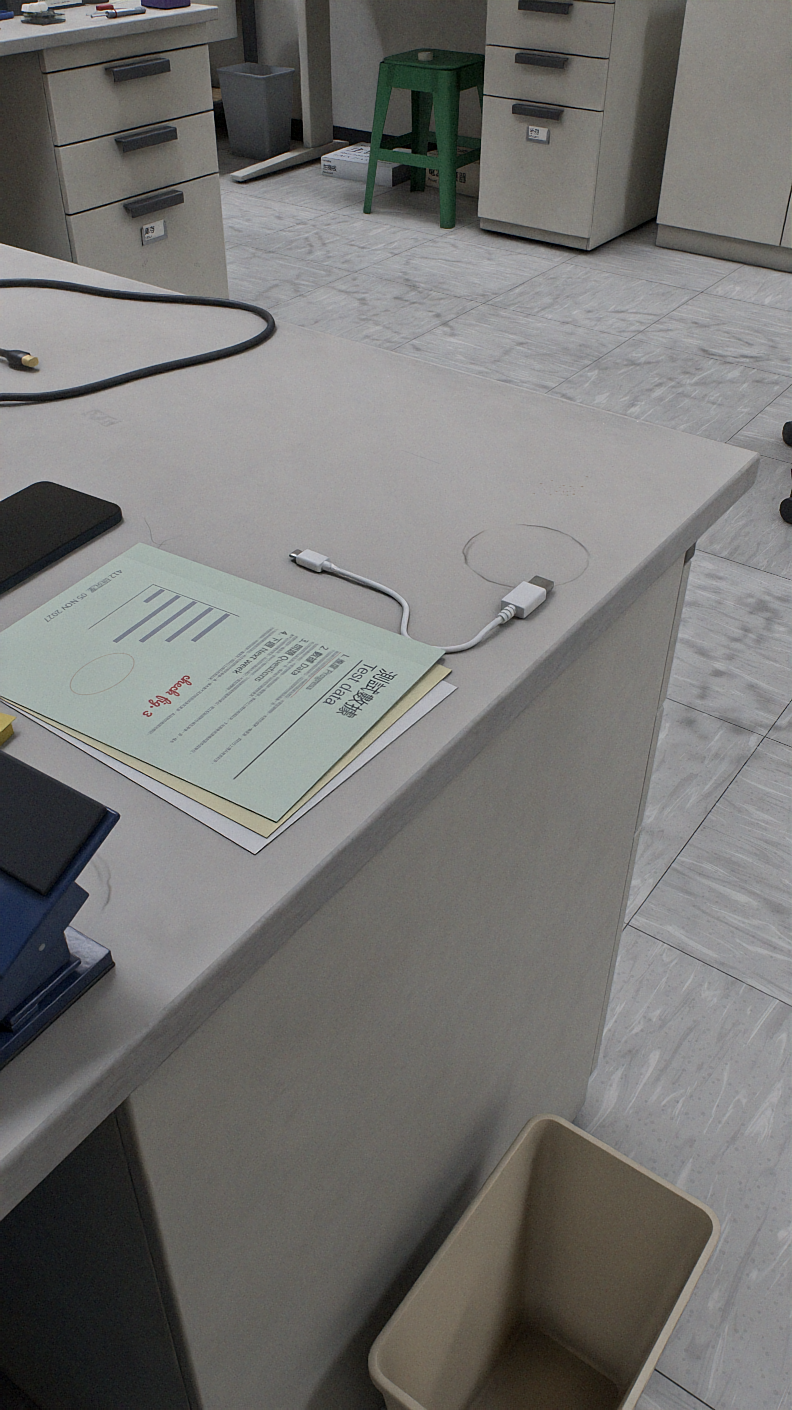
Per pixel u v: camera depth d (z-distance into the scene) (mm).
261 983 517
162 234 2643
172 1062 478
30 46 2187
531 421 831
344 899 555
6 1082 399
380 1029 656
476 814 656
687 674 1835
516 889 765
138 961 441
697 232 3528
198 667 587
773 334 3023
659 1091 1239
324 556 668
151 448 792
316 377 892
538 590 638
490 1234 889
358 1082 658
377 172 4161
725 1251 1102
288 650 598
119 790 518
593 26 3177
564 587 655
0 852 407
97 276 1078
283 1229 646
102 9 2415
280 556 679
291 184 4180
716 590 2032
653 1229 887
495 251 3569
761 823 1567
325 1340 782
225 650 598
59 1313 738
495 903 740
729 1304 1063
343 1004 600
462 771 617
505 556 681
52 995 417
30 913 395
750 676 1832
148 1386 693
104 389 871
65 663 589
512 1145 883
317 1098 618
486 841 685
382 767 531
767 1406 995
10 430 813
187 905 464
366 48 4338
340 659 592
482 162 3575
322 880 485
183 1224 541
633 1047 1282
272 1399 737
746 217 3397
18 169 2443
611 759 834
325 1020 589
